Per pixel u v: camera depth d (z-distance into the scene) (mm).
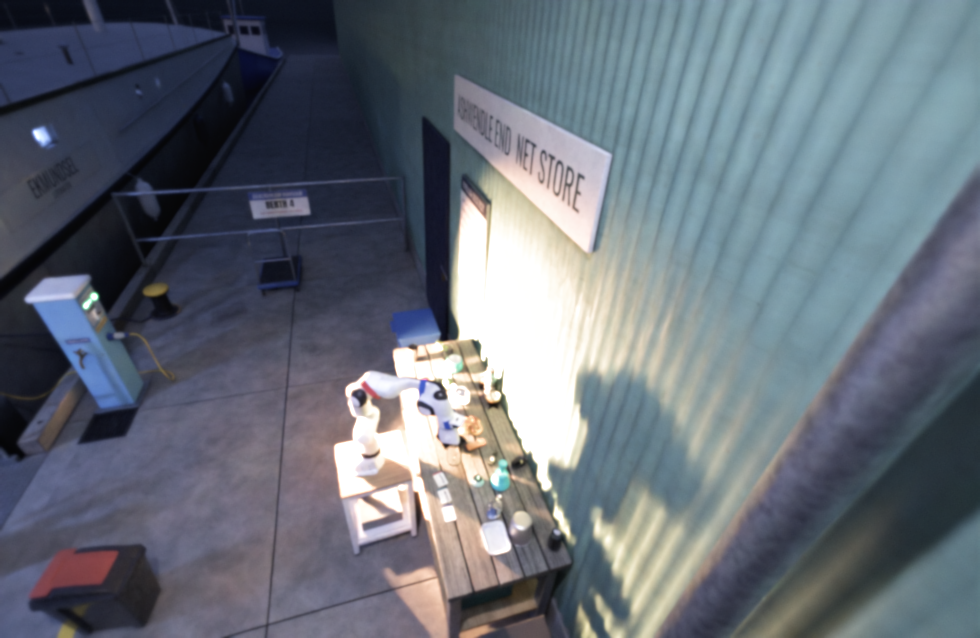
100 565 2332
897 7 684
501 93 2278
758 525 607
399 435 2887
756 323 978
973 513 679
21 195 4859
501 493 2404
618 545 1724
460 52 2871
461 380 3124
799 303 888
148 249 8181
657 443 1391
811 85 812
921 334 406
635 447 1514
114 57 8456
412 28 4279
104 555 2366
